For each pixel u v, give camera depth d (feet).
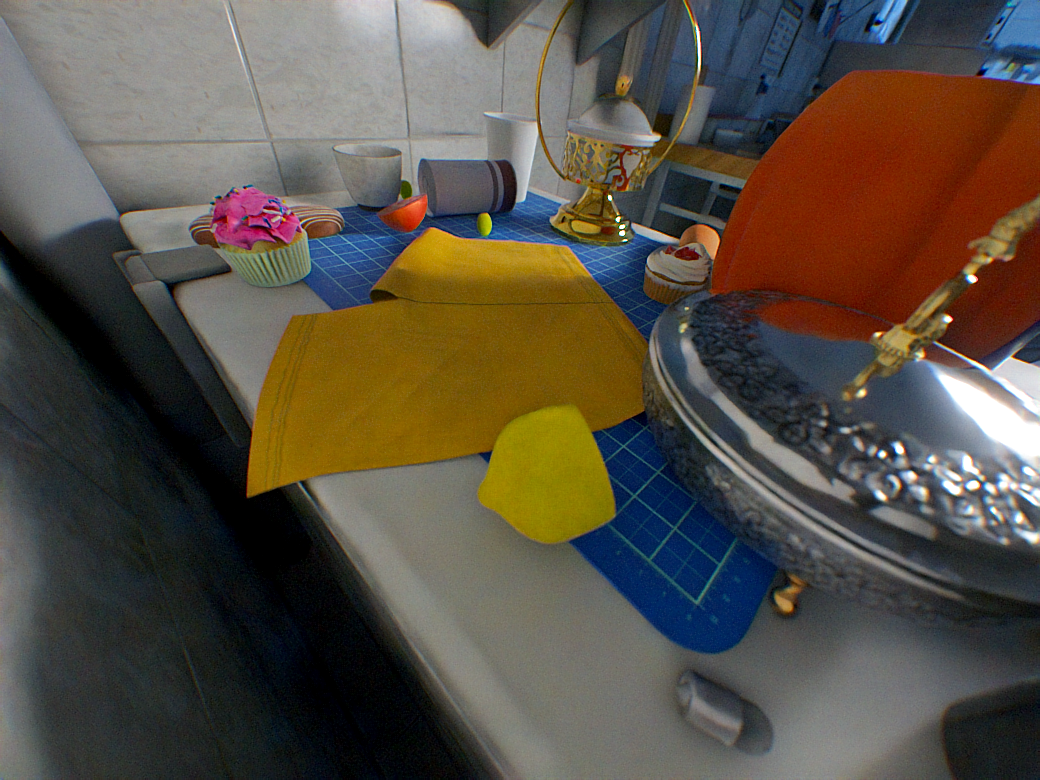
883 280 0.769
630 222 1.704
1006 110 0.638
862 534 0.372
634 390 0.878
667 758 0.416
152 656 0.710
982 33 6.213
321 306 1.030
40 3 1.270
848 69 7.161
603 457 0.725
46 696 0.448
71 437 0.963
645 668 0.478
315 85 1.908
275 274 1.046
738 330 0.576
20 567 0.532
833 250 0.793
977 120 0.642
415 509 0.607
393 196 1.616
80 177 1.330
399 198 1.850
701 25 3.950
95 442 1.101
